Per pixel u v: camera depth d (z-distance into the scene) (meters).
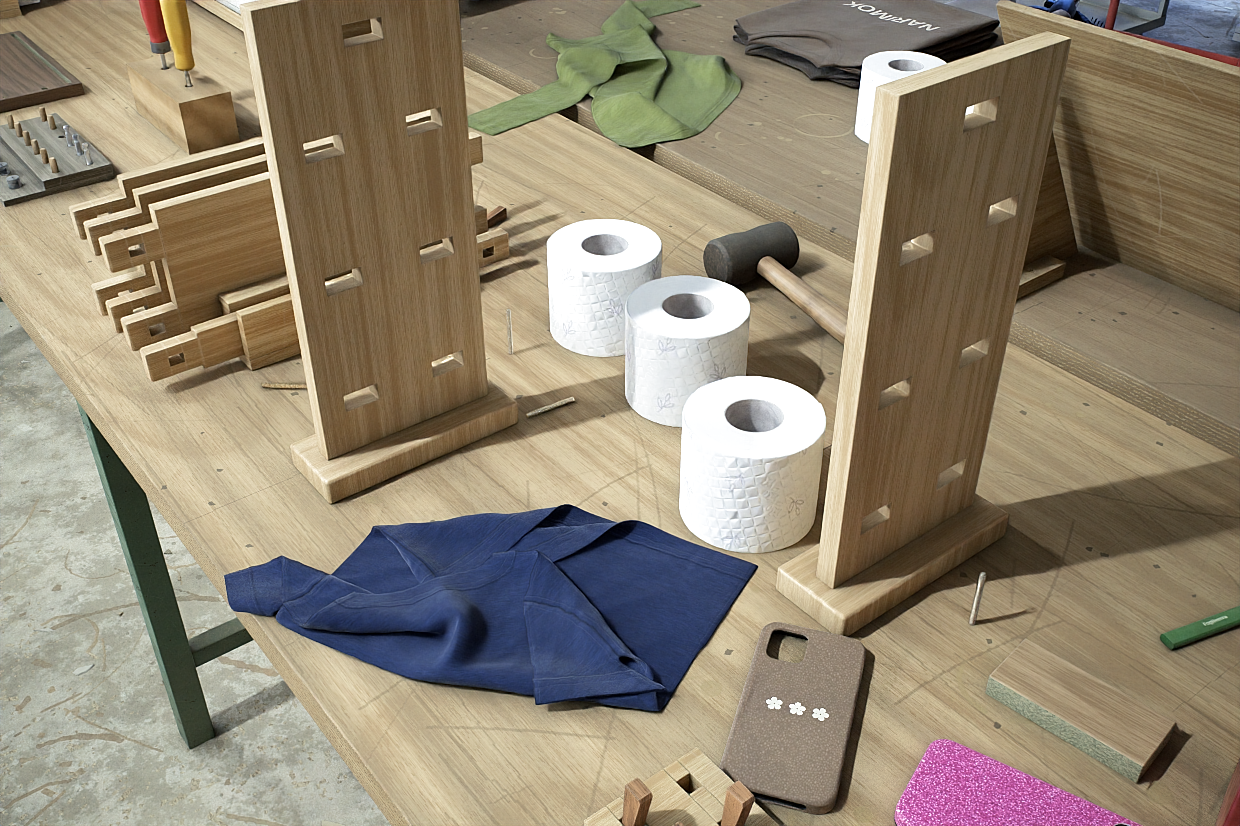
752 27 1.927
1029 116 0.775
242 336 1.168
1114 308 1.281
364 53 0.878
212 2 2.072
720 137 1.654
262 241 1.189
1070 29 1.125
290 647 0.887
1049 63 0.762
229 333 1.165
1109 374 1.194
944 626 0.903
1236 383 1.165
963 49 1.921
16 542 2.158
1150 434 1.098
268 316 1.168
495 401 1.100
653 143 1.636
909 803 0.763
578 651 0.871
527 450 1.080
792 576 0.913
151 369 1.132
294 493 1.031
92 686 1.885
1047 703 0.819
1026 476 1.049
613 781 0.790
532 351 1.213
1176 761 0.802
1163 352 1.210
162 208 1.111
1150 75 1.094
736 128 1.680
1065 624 0.905
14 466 2.338
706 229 1.431
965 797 0.766
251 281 1.201
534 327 1.251
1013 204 0.817
